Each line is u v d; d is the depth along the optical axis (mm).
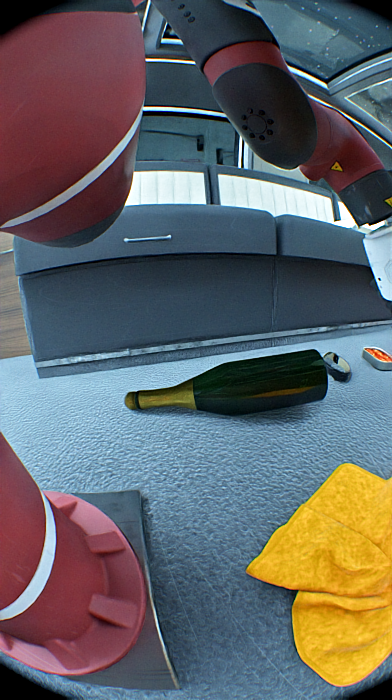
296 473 239
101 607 74
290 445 286
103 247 404
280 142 136
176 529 179
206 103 688
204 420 350
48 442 281
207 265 514
